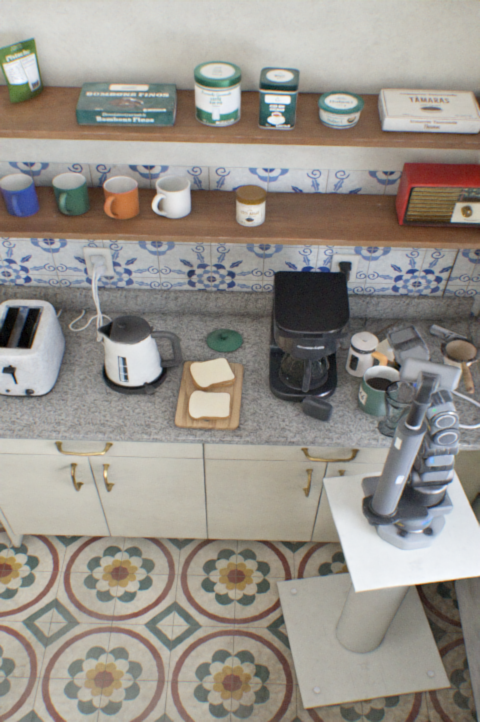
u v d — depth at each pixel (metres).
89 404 2.199
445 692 2.505
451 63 1.766
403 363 1.389
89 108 1.685
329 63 1.773
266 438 2.127
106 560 2.807
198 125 1.720
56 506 2.562
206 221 1.980
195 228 1.960
